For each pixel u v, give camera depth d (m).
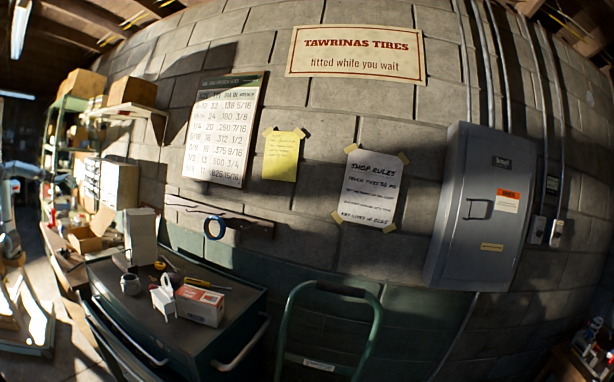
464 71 0.658
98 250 0.850
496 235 0.538
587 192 0.452
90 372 0.527
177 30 1.042
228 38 0.926
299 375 0.862
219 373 0.485
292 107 0.847
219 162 0.920
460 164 0.581
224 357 0.517
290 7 0.838
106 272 0.574
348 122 0.787
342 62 0.782
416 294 0.727
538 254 0.565
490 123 0.600
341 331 0.805
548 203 0.555
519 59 0.561
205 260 0.977
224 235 0.935
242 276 0.917
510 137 0.522
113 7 0.886
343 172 0.796
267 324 0.685
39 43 0.689
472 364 0.627
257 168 0.884
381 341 0.759
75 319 0.718
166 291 0.526
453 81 0.677
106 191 0.988
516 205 0.514
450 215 0.593
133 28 1.281
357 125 0.784
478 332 0.637
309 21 0.816
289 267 0.857
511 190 0.521
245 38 0.899
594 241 0.413
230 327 0.551
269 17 0.866
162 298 0.498
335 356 0.812
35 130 2.086
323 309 0.824
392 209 0.745
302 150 0.834
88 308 0.467
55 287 0.986
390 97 0.744
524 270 0.587
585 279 0.418
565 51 0.431
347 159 0.792
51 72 1.431
